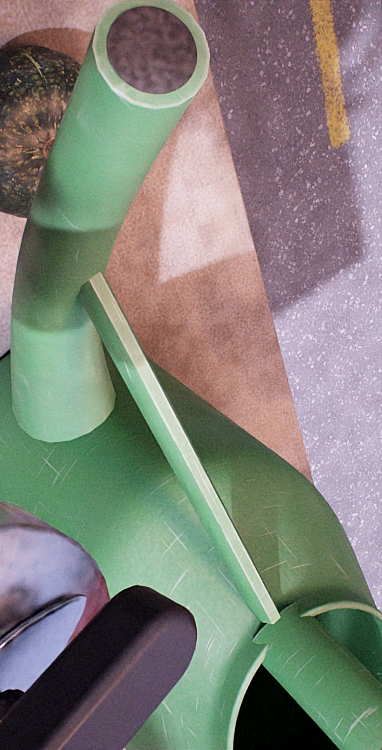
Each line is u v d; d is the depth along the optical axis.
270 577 0.351
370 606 0.365
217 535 0.317
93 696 0.129
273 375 0.580
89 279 0.260
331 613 0.486
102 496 0.370
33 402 0.376
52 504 0.389
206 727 0.355
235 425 0.425
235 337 0.548
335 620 0.484
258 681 0.515
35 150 0.378
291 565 0.357
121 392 0.416
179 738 0.368
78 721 0.128
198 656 0.348
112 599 0.141
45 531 0.145
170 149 0.470
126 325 0.271
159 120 0.159
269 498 0.372
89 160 0.181
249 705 0.507
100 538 0.363
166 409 0.287
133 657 0.133
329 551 0.377
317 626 0.338
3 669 0.143
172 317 0.515
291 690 0.328
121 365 0.281
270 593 0.348
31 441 0.411
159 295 0.503
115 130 0.164
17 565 0.142
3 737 0.128
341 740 0.315
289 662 0.330
